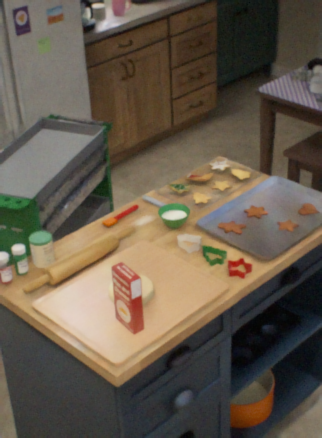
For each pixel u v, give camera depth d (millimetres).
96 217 3666
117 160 4961
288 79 4058
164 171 4836
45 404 2474
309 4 5619
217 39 5433
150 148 5113
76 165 3377
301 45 5811
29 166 3408
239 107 5609
